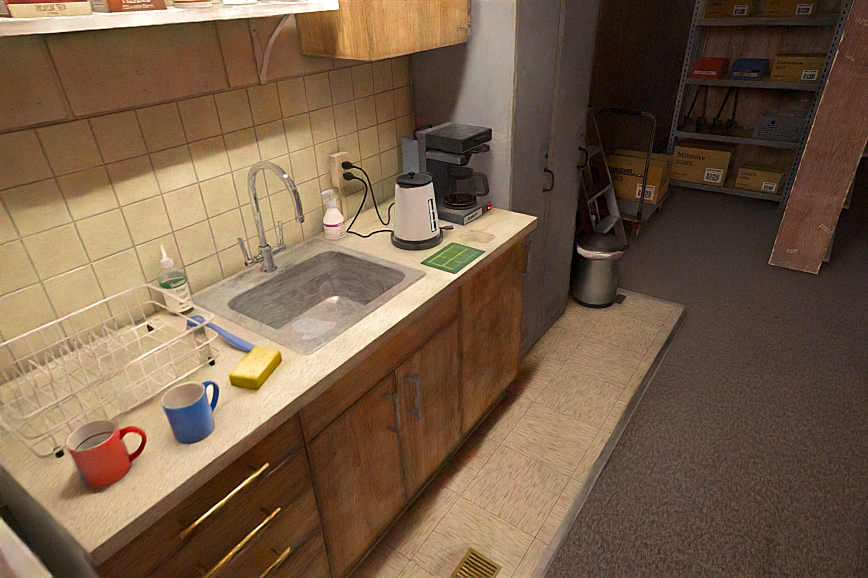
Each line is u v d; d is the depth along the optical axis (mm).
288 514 1329
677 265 3527
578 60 2296
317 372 1255
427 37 1682
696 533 1874
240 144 1589
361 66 1899
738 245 3746
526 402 2453
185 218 1510
